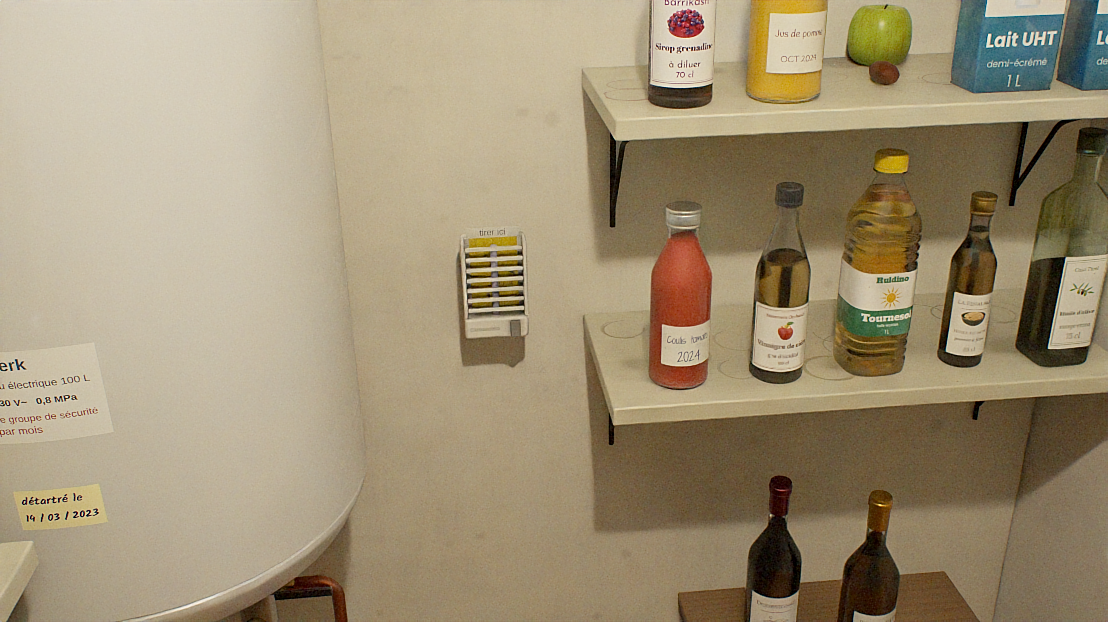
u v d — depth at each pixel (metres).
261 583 1.024
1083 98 1.106
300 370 1.001
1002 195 1.442
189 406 0.913
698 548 1.638
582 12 1.284
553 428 1.522
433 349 1.451
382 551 1.580
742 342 1.354
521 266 1.330
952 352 1.272
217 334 0.909
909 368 1.280
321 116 0.999
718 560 1.652
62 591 0.939
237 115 0.870
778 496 1.407
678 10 1.051
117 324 0.856
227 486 0.963
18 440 0.873
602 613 1.672
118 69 0.789
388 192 1.352
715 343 1.353
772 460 1.584
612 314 1.442
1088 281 1.227
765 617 1.464
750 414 1.224
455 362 1.462
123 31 0.783
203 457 0.937
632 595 1.663
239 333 0.926
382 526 1.562
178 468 0.927
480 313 1.369
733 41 1.317
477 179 1.357
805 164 1.394
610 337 1.375
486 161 1.348
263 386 0.962
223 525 0.973
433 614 1.639
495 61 1.297
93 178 0.807
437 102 1.311
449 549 1.591
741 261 1.443
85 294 0.837
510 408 1.501
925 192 1.429
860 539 1.663
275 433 0.988
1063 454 1.529
